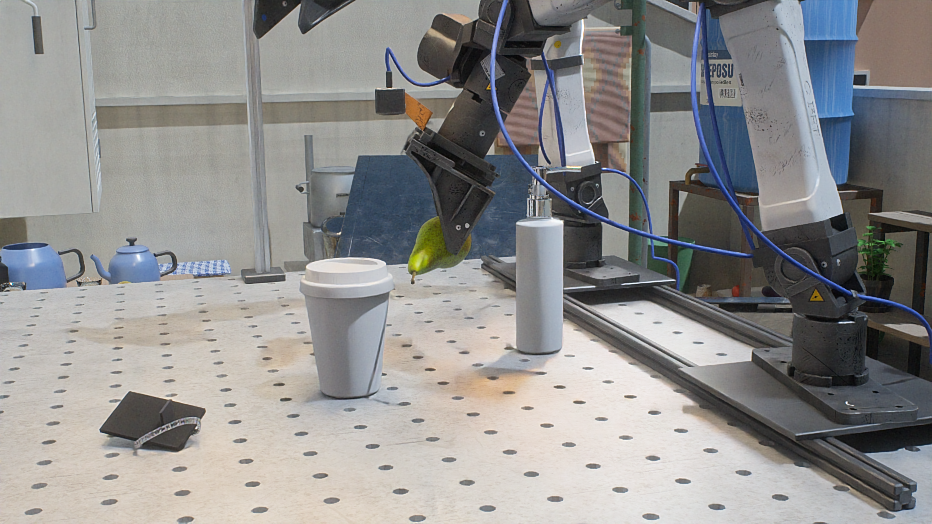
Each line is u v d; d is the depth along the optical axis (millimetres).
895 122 3928
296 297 1483
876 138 4034
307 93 4351
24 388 1083
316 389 1067
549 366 1136
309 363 1159
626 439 927
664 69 4811
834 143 3847
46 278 2497
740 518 757
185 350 1218
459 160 1118
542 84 1416
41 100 3318
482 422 964
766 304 2329
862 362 941
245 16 1525
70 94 3340
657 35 4771
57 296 1509
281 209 4397
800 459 866
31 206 3364
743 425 947
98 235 4196
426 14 4437
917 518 754
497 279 1586
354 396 1034
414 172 2673
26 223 4108
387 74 1137
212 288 1549
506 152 4377
